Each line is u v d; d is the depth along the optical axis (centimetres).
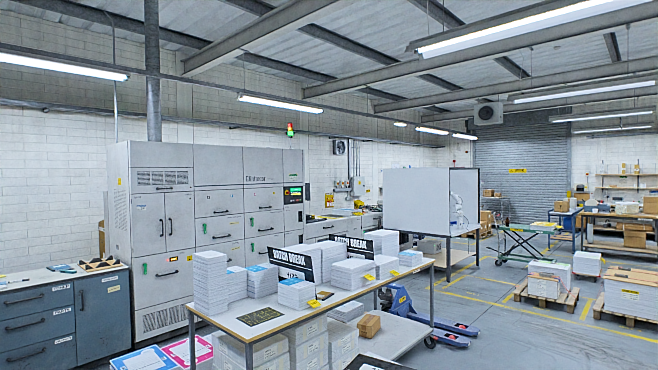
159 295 350.4
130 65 513.9
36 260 435.9
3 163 412.6
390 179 606.5
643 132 859.2
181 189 366.2
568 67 683.4
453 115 1089.4
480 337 359.7
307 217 541.7
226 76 631.0
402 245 698.0
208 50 514.8
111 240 378.7
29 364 276.0
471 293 490.1
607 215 662.3
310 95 755.9
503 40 485.2
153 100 384.9
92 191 480.0
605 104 922.1
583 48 577.4
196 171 378.2
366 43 547.3
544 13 222.7
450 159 1222.7
